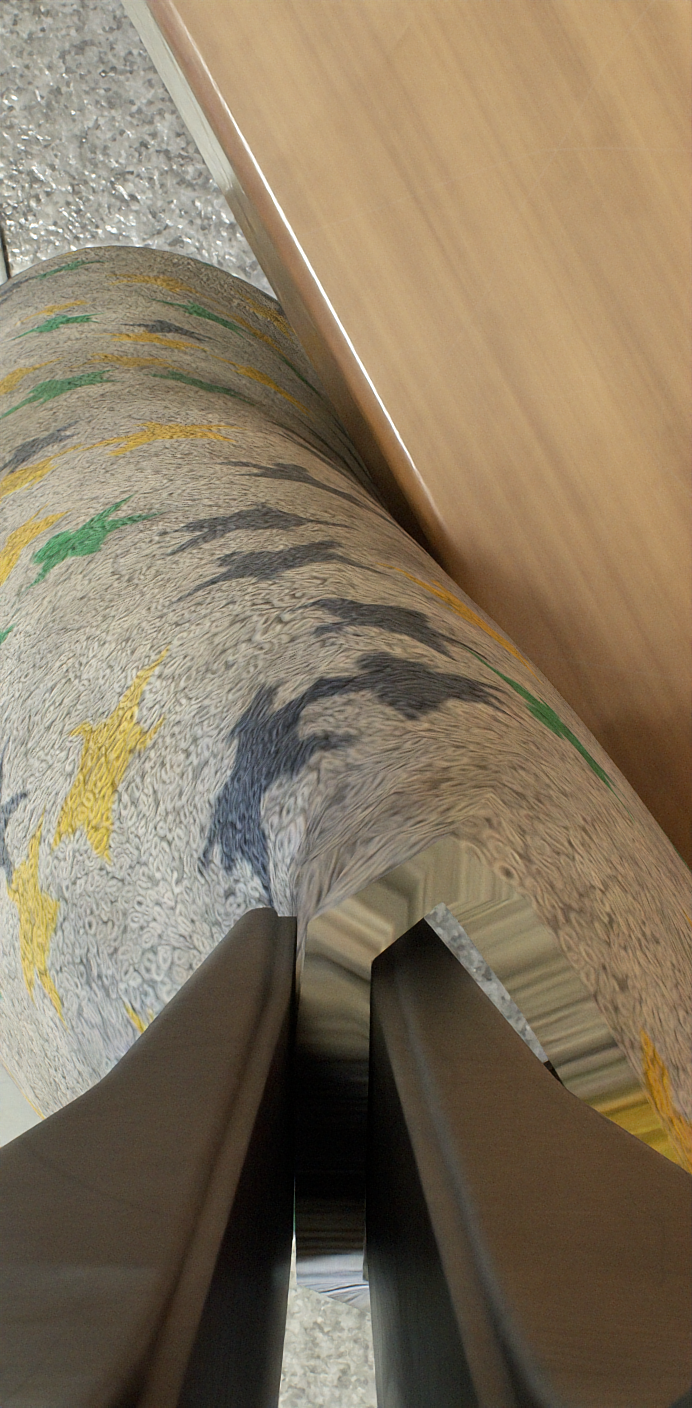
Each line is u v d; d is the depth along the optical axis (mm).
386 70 320
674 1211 88
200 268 506
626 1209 89
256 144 319
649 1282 81
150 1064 107
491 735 153
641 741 328
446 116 321
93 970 190
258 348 440
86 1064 201
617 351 324
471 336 323
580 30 321
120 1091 103
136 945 181
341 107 320
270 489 249
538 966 131
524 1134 97
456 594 219
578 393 324
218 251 904
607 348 324
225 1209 90
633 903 149
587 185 323
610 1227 87
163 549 229
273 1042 113
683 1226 87
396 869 125
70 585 237
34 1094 243
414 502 325
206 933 168
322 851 132
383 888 125
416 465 323
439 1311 87
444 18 320
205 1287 82
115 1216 87
